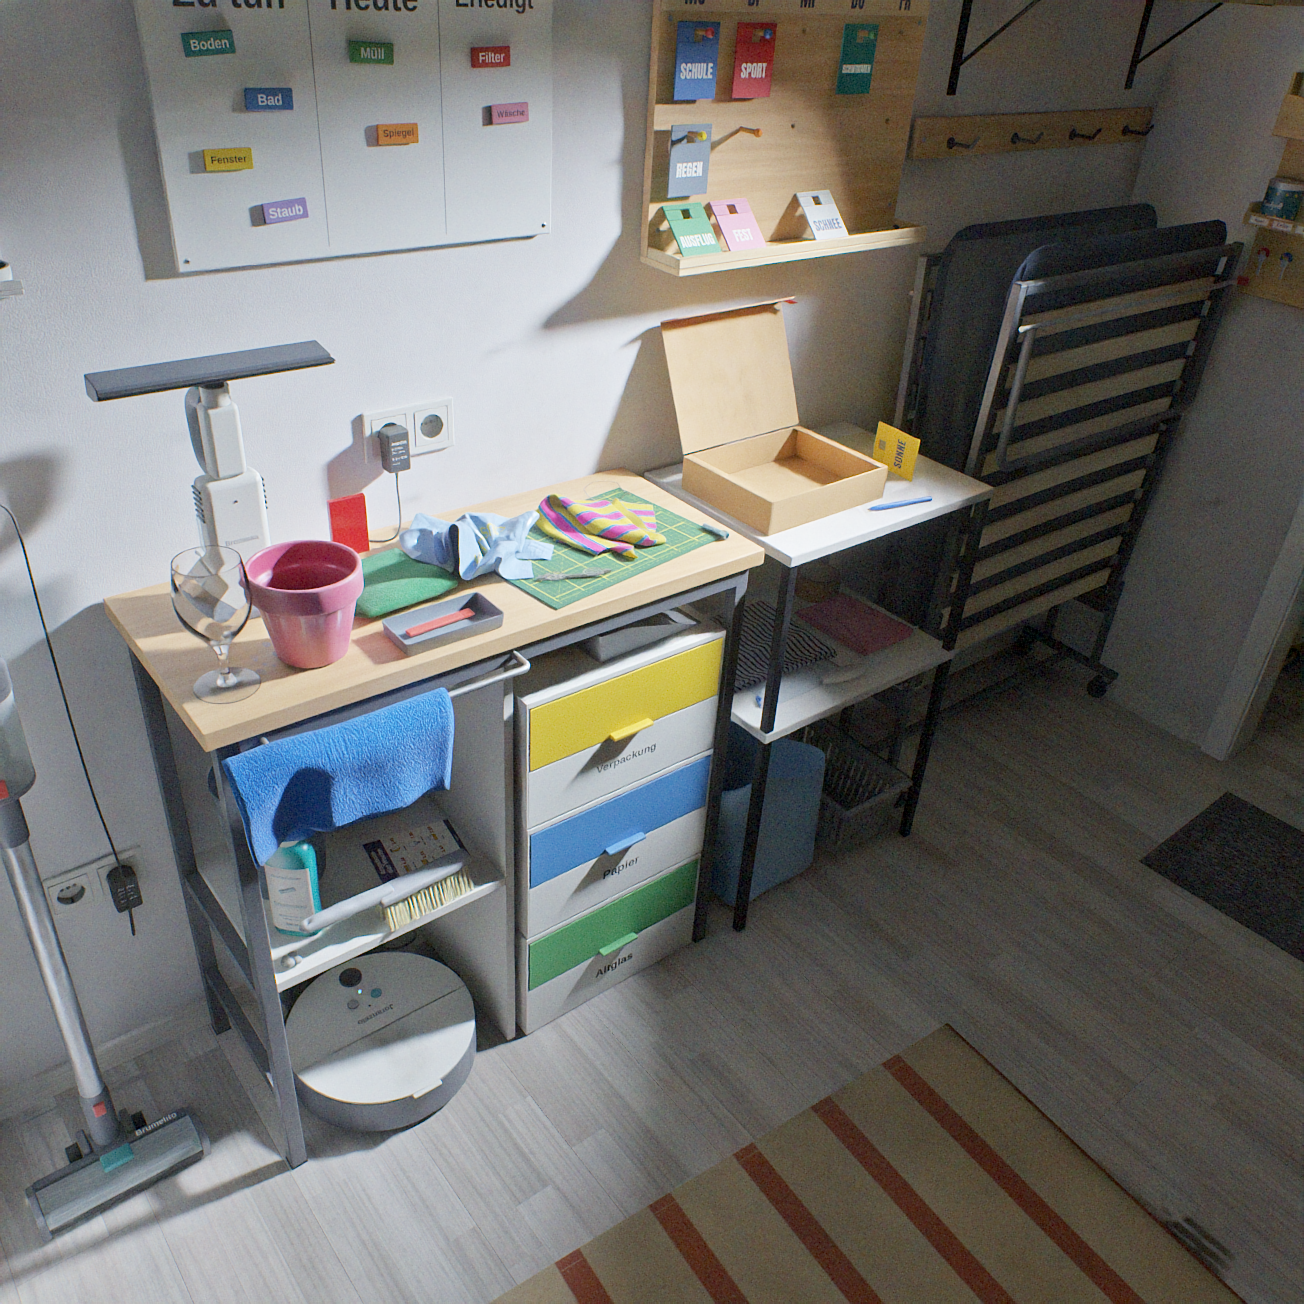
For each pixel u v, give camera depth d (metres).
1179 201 2.601
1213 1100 2.043
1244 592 2.753
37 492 1.456
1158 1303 1.724
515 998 2.052
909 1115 1.973
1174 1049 2.134
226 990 1.905
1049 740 2.949
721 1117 1.950
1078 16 2.276
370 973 2.051
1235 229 2.525
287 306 1.547
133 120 1.332
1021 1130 1.962
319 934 1.712
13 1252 1.682
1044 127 2.335
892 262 2.267
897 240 2.087
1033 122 2.307
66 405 1.430
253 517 1.475
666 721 1.895
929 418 2.363
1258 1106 2.039
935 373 2.313
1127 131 2.504
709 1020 2.122
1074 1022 2.173
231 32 1.334
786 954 2.271
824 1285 1.714
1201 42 2.466
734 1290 1.700
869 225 2.144
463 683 1.744
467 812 1.885
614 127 1.735
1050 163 2.435
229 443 1.412
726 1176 1.854
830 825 2.474
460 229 1.637
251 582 1.378
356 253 1.558
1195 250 2.389
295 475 1.670
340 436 1.686
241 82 1.371
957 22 2.078
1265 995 2.261
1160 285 2.399
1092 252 2.184
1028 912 2.414
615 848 1.951
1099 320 2.300
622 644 1.787
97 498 1.507
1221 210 2.536
